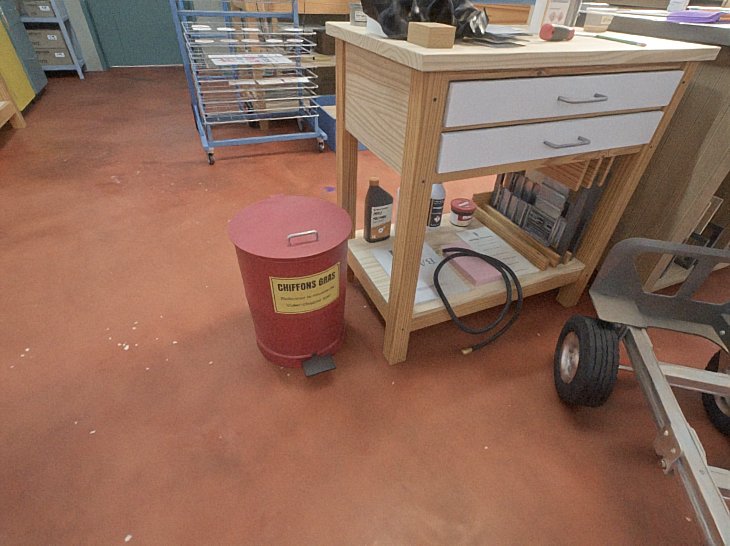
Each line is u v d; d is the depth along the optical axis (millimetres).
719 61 1008
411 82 744
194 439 986
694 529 872
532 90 802
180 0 2466
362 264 1281
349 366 1192
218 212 1913
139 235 1719
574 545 836
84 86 3731
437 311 1148
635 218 1293
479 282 1207
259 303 1038
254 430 1012
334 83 3311
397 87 816
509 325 1258
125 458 941
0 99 2605
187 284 1468
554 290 1536
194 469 927
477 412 1084
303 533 831
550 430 1050
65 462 928
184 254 1620
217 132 2852
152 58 4580
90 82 3865
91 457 939
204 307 1372
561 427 1058
